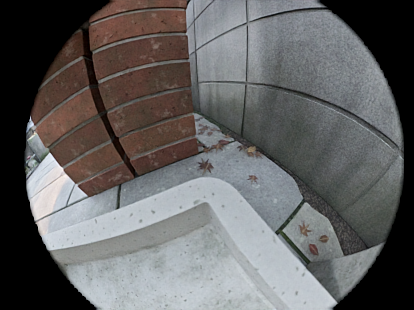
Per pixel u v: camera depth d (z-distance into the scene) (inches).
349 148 4.15
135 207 3.29
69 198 6.55
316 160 7.13
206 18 8.69
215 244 4.63
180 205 3.50
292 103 7.40
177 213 3.29
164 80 6.72
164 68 6.10
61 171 10.27
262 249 2.27
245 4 3.85
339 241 3.71
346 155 4.49
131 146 8.33
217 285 2.94
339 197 5.37
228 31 8.14
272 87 8.46
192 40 14.96
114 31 2.12
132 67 4.82
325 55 2.90
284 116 8.71
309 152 7.60
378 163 2.05
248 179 9.82
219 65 12.99
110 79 4.32
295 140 8.59
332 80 3.55
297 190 8.51
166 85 7.06
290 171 10.21
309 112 6.36
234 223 2.99
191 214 3.79
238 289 2.71
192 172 10.91
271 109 9.68
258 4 3.16
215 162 11.98
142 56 4.67
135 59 4.54
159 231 3.45
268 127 11.00
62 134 3.34
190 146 11.97
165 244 4.44
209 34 10.66
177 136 10.47
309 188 8.26
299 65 5.06
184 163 11.97
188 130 10.74
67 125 3.46
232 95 13.87
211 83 16.91
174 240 4.67
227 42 9.34
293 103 7.32
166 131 9.54
